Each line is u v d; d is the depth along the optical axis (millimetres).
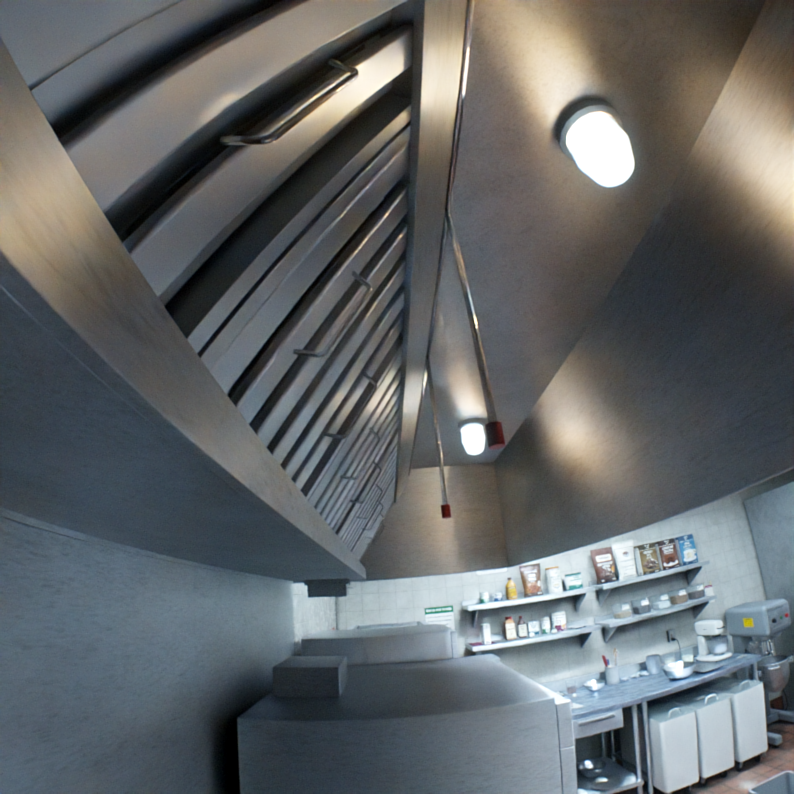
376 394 839
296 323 433
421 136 450
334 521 1031
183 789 669
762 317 516
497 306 1029
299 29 232
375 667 1716
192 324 290
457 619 3502
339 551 920
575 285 962
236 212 274
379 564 2019
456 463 2199
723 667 2517
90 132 157
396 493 1957
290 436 541
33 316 120
